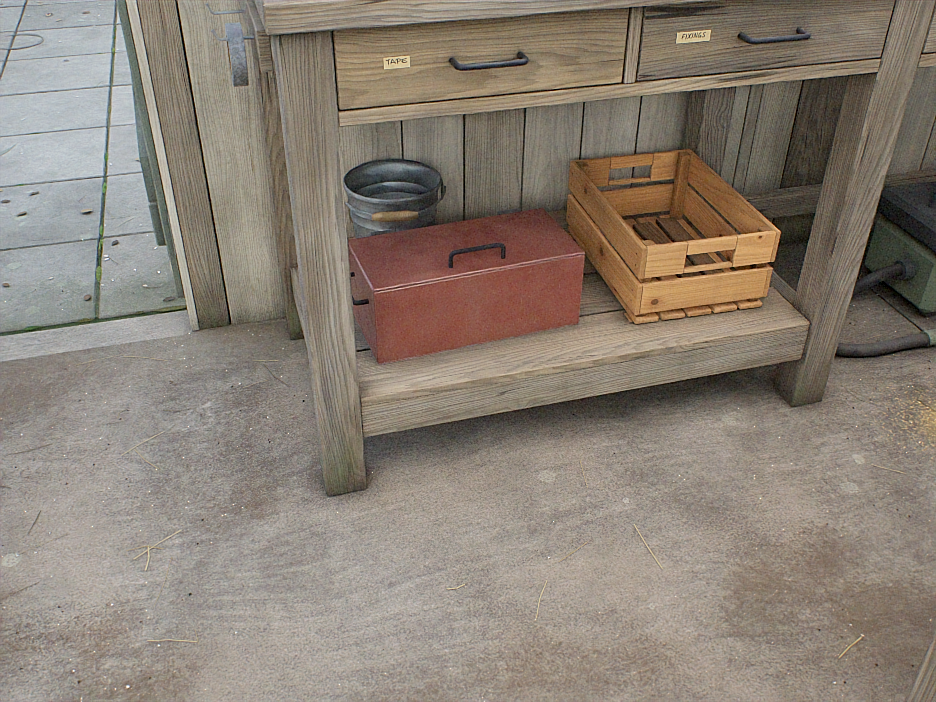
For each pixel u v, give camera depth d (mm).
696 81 1442
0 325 2165
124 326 2162
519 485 1738
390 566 1576
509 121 2075
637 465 1784
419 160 2067
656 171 2075
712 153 2150
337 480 1692
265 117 1814
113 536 1628
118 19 4158
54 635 1457
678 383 1996
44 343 2105
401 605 1509
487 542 1621
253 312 2165
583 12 1329
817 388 1918
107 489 1723
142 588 1534
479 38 1308
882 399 1955
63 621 1479
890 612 1503
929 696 837
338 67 1276
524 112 2082
